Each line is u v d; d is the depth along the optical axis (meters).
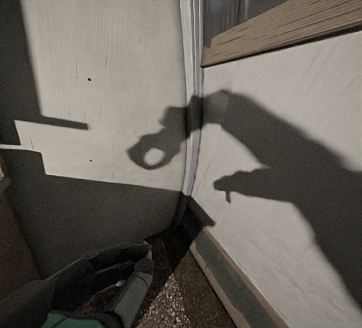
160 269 0.853
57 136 0.354
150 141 0.544
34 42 0.254
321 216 0.318
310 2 0.204
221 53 0.359
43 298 0.054
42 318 0.054
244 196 0.521
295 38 0.228
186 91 0.517
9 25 0.230
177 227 1.143
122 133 0.456
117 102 0.395
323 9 0.195
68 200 0.471
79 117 0.360
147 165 0.608
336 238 0.307
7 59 0.247
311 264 0.375
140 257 0.127
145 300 0.693
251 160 0.436
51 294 0.057
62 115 0.337
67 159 0.398
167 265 0.888
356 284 0.303
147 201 0.762
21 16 0.232
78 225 0.559
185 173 0.828
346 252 0.300
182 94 0.513
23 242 0.424
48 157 0.367
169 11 0.351
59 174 0.408
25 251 0.437
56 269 0.623
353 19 0.176
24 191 0.377
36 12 0.239
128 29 0.323
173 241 1.069
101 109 0.380
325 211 0.308
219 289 0.789
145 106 0.452
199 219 0.903
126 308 0.076
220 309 0.745
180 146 0.673
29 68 0.267
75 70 0.307
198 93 0.499
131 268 0.127
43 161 0.365
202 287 0.821
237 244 0.635
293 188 0.352
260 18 0.264
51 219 0.472
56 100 0.316
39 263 0.546
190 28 0.363
